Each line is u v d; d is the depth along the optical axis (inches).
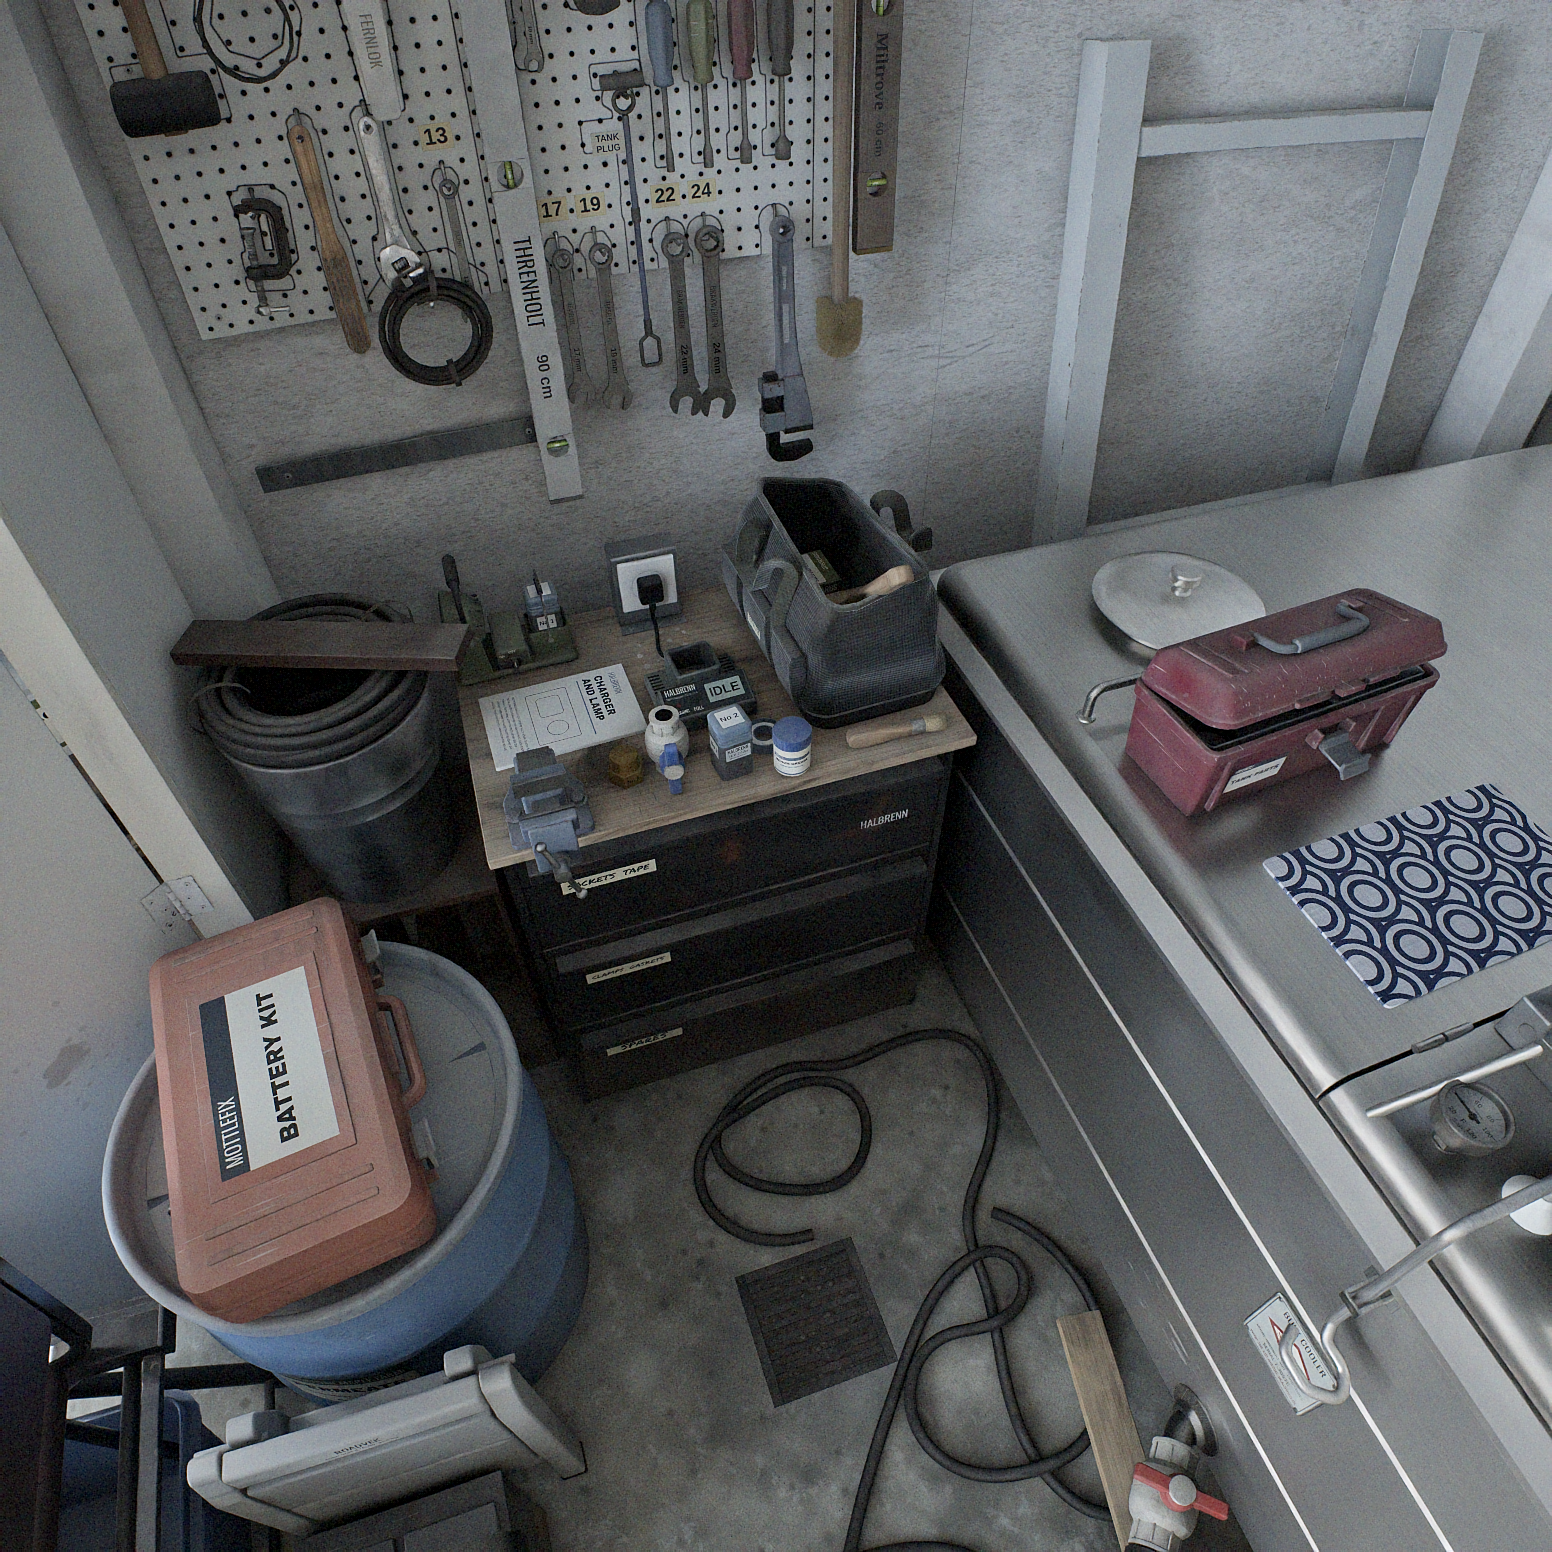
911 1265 62.57
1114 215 57.43
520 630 57.40
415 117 45.51
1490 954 39.35
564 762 52.58
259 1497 40.57
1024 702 51.86
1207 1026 41.16
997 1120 68.55
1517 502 63.31
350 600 52.79
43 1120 47.27
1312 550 59.46
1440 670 51.73
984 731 55.30
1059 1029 55.21
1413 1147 34.13
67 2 38.97
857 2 46.63
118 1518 39.62
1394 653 42.72
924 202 57.05
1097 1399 53.21
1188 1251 46.94
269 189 45.56
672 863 54.61
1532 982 38.57
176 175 43.89
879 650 51.16
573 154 48.81
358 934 49.19
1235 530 61.00
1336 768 46.90
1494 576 57.57
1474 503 63.19
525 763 48.58
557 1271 54.38
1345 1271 35.87
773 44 46.61
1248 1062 38.65
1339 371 72.39
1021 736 51.29
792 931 63.02
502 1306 48.98
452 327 53.63
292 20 41.39
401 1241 39.64
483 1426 42.71
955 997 75.98
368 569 61.88
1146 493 78.50
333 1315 39.30
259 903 53.78
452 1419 41.23
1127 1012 47.41
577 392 58.45
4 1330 33.65
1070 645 53.45
